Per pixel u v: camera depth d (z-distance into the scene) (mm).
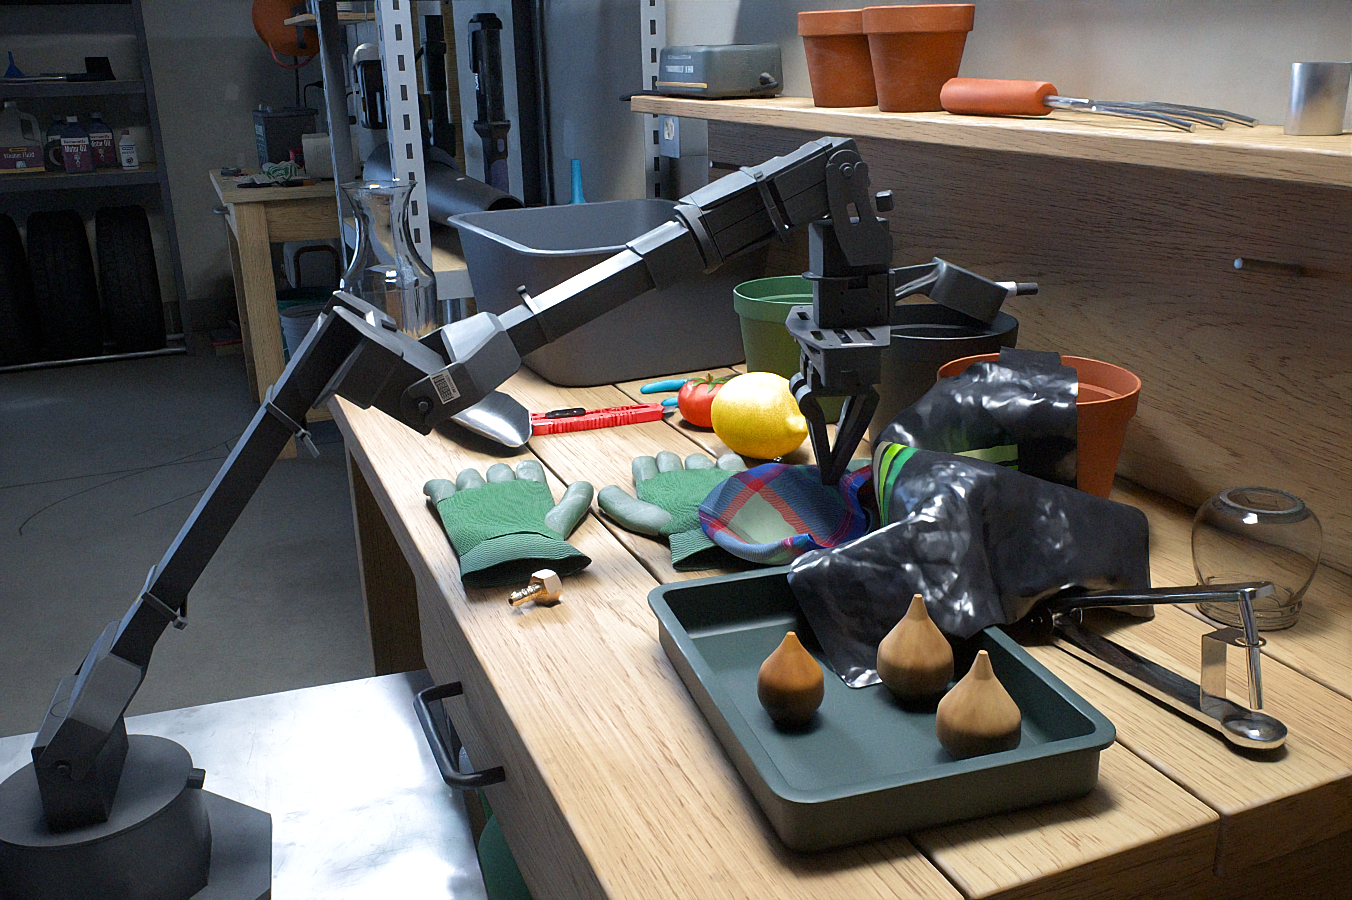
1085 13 963
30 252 4850
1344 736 610
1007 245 1061
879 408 989
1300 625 724
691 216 750
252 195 3610
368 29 4064
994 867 521
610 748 616
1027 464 776
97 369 5088
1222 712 616
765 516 819
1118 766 590
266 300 3732
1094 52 960
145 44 4843
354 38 4365
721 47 1350
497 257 1325
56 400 4639
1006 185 1051
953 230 1132
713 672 682
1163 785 574
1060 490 723
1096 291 966
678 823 556
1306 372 794
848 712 638
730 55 1353
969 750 571
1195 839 549
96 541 3269
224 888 787
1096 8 951
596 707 655
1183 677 651
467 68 2872
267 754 953
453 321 2595
